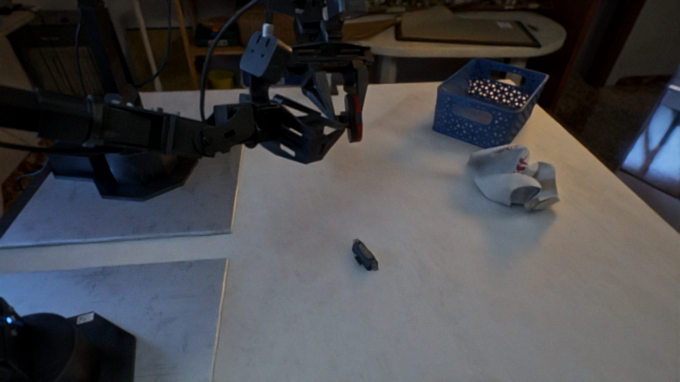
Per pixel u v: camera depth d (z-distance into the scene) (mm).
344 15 538
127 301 581
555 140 965
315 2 609
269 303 592
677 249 687
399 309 587
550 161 894
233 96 1133
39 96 310
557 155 914
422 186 818
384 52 1974
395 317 576
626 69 3253
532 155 913
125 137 354
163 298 586
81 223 707
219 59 2819
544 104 2502
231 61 2839
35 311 566
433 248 683
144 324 552
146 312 567
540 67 2589
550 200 735
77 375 438
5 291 592
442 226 726
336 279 628
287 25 2392
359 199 783
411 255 670
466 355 532
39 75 2318
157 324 552
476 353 534
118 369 493
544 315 581
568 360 528
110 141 346
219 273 623
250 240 693
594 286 623
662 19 3003
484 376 510
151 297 587
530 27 2220
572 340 550
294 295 604
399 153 913
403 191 804
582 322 573
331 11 534
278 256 665
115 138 348
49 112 302
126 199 754
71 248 673
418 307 590
